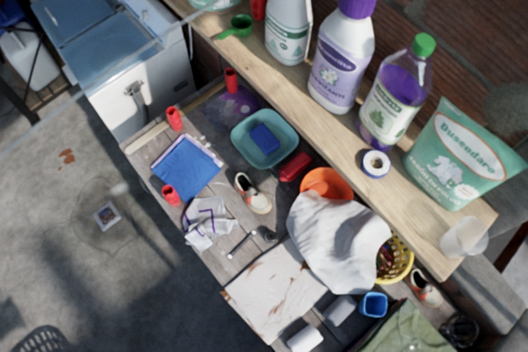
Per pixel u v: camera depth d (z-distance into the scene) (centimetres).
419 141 59.8
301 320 101.3
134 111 150.9
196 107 127.9
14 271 181.5
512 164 46.4
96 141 212.8
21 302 175.1
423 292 100.3
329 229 103.9
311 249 100.3
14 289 177.6
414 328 89.1
